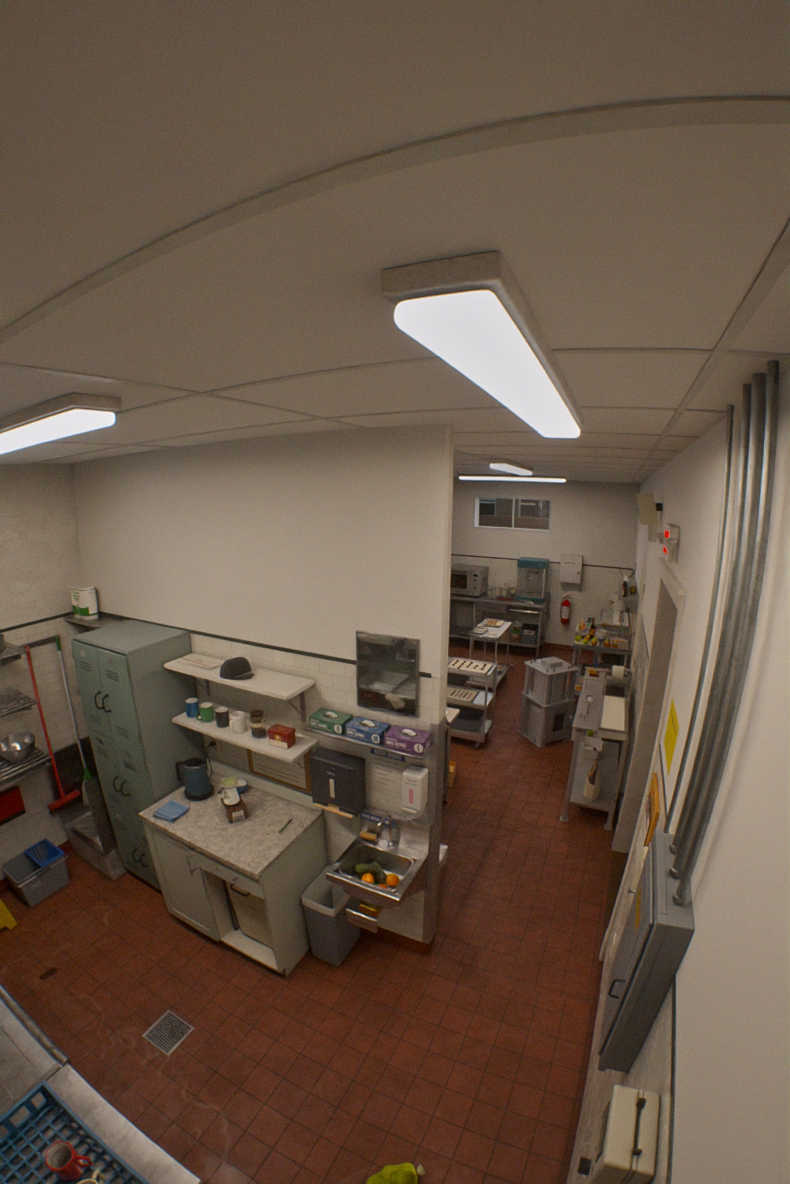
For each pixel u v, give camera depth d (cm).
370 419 179.1
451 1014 217.8
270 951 243.6
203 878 236.4
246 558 246.6
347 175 33.0
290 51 20.0
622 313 61.8
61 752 310.3
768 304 49.9
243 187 34.1
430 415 168.4
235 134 27.1
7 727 272.6
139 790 261.4
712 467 148.1
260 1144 147.6
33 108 20.3
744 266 42.0
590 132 26.1
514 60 20.6
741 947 62.9
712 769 99.5
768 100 19.3
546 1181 133.3
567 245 44.2
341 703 240.2
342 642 232.0
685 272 46.2
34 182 27.8
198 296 57.3
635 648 499.8
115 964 229.6
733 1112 44.4
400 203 38.0
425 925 251.4
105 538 297.9
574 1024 206.9
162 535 271.6
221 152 29.0
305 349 86.2
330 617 231.9
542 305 62.1
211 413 152.5
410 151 29.9
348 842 260.5
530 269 51.0
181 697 275.1
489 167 32.0
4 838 267.9
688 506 200.6
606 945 241.9
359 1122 161.1
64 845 312.1
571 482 766.3
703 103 21.1
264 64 20.8
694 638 161.1
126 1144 90.2
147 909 275.2
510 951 258.3
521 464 416.5
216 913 244.7
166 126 25.1
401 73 22.2
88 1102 99.3
